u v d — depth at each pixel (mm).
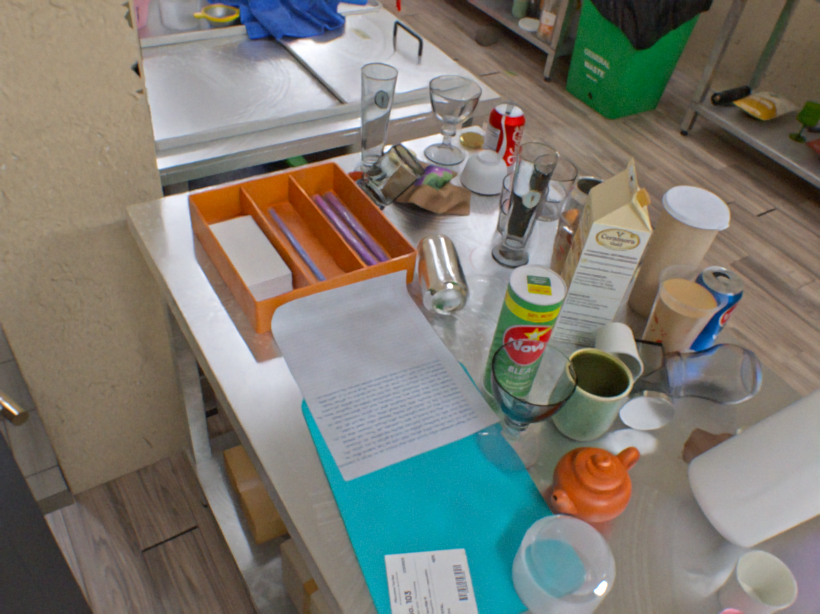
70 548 1557
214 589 1529
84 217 1198
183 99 1467
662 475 841
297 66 1635
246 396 855
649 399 847
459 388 897
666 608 720
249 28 1717
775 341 2333
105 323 1370
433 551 731
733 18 2921
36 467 1690
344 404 858
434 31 3870
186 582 1533
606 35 3167
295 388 873
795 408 721
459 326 986
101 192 1185
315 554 720
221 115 1438
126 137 1146
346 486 777
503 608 697
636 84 3249
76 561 1537
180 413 1666
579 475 754
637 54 3098
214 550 1593
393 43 1751
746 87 3258
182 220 1084
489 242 1133
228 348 907
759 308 2449
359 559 717
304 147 1426
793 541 795
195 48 1643
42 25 971
